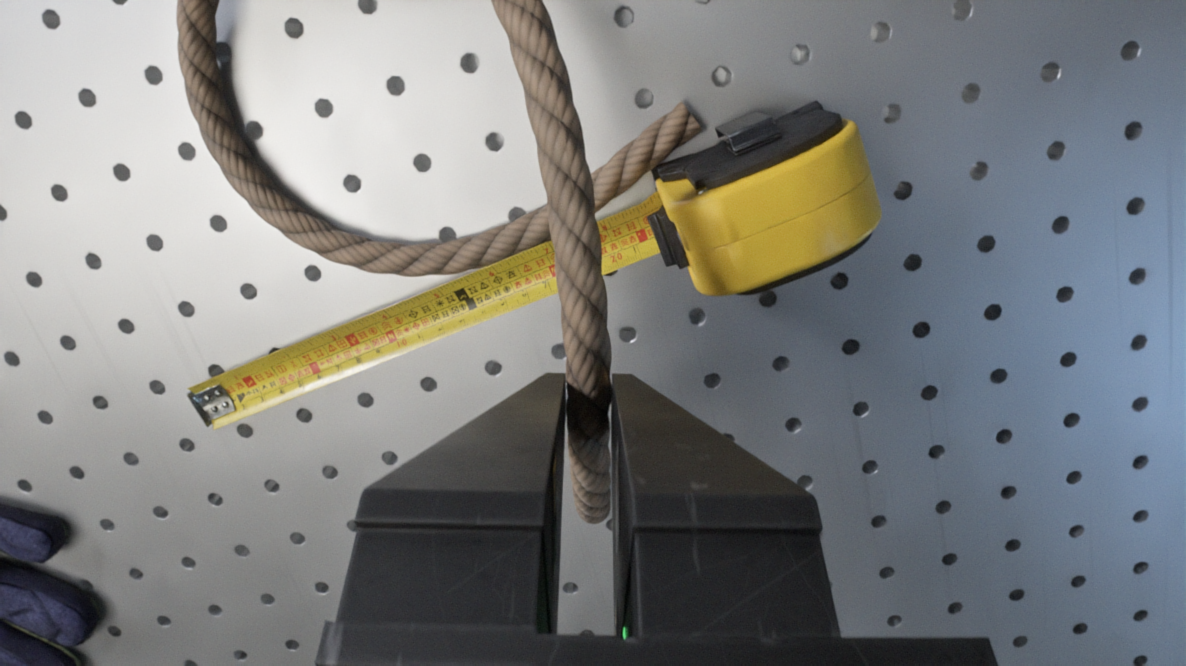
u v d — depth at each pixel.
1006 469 0.280
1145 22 0.224
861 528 0.290
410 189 0.248
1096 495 0.283
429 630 0.086
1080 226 0.247
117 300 0.265
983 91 0.232
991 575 0.297
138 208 0.253
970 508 0.286
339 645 0.085
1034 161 0.240
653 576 0.094
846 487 0.284
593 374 0.174
